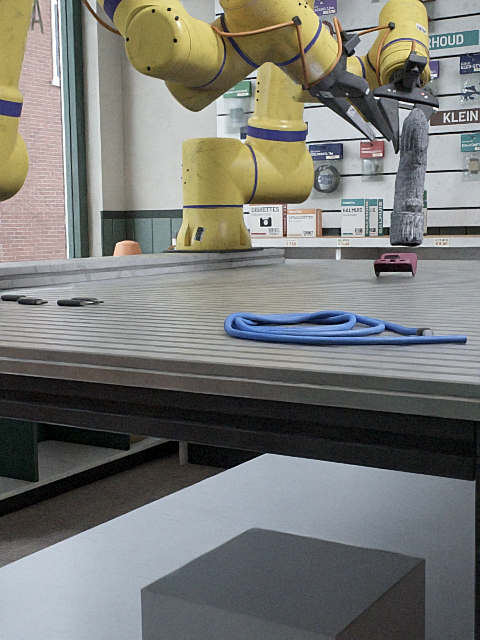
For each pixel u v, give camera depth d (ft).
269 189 7.951
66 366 2.834
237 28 4.711
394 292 4.911
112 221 13.074
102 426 2.824
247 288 5.390
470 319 3.528
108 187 12.961
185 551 6.469
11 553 8.697
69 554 6.447
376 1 10.898
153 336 3.157
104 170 12.874
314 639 3.945
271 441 2.510
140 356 2.699
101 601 5.634
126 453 11.357
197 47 4.448
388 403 2.282
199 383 2.577
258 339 2.981
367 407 2.313
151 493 10.559
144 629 4.443
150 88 12.855
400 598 4.490
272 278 6.289
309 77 4.897
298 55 4.783
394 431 2.317
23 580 5.988
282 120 7.830
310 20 4.741
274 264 8.373
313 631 3.946
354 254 10.664
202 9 12.294
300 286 5.465
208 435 2.618
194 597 4.317
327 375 2.378
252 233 11.544
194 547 6.546
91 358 2.795
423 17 6.174
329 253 11.589
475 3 10.309
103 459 10.989
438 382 2.222
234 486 8.042
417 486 7.952
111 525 7.053
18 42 5.518
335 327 3.124
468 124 10.480
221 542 6.639
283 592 4.359
